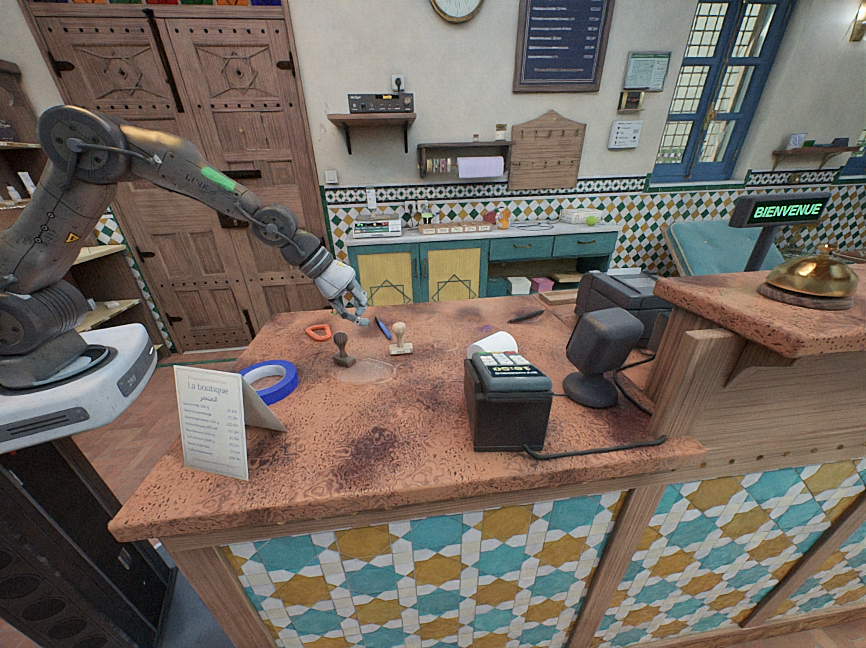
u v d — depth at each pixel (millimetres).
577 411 506
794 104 2213
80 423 489
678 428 446
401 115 1714
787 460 514
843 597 873
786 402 458
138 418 1838
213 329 2448
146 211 2036
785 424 481
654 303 614
